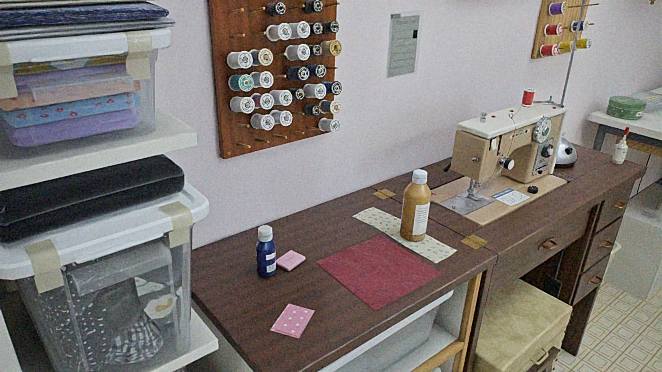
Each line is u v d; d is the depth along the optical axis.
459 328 1.131
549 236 1.250
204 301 0.861
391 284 0.918
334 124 1.064
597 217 1.391
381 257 0.995
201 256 0.983
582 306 1.718
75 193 0.516
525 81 1.625
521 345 1.229
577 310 1.737
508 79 1.555
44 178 0.487
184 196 0.605
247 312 0.839
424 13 1.207
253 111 0.974
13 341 0.701
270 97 0.934
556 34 1.529
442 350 1.106
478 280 1.060
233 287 0.898
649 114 1.994
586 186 1.322
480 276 1.059
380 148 1.283
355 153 1.230
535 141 1.237
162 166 0.576
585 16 1.690
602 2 1.768
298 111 1.046
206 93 0.915
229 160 1.000
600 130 1.999
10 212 0.482
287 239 1.047
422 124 1.359
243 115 0.963
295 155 1.107
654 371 1.744
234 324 0.812
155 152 0.551
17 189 0.504
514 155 1.317
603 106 2.109
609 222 1.457
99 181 0.534
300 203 1.171
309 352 0.762
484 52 1.422
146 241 0.535
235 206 1.052
